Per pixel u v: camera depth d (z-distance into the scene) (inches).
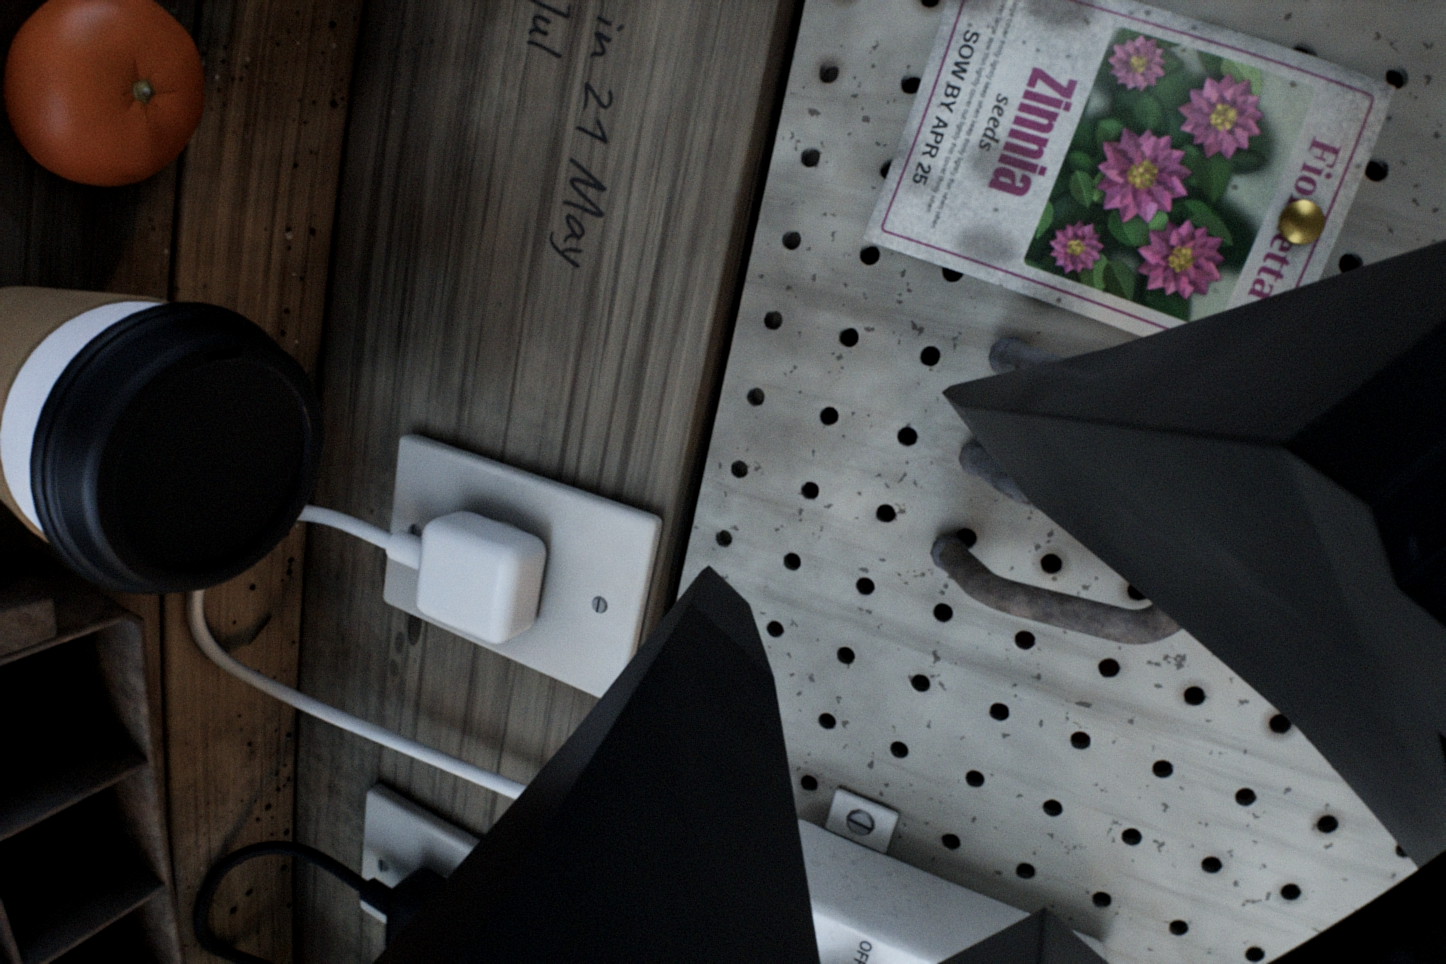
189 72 7.69
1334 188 7.28
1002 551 9.23
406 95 11.01
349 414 12.38
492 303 10.97
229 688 12.37
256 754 13.27
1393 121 6.95
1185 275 7.98
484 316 11.06
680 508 10.66
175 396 5.92
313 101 10.71
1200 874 8.85
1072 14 7.93
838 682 10.31
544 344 10.75
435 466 11.37
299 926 15.39
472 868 2.76
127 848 9.69
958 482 9.30
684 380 10.01
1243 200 7.64
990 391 3.55
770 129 9.70
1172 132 7.80
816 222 9.47
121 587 6.24
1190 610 2.88
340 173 11.71
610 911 2.60
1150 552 2.79
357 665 13.24
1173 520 2.32
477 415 11.39
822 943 9.21
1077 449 2.65
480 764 12.48
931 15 8.57
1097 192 8.19
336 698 13.61
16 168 7.54
